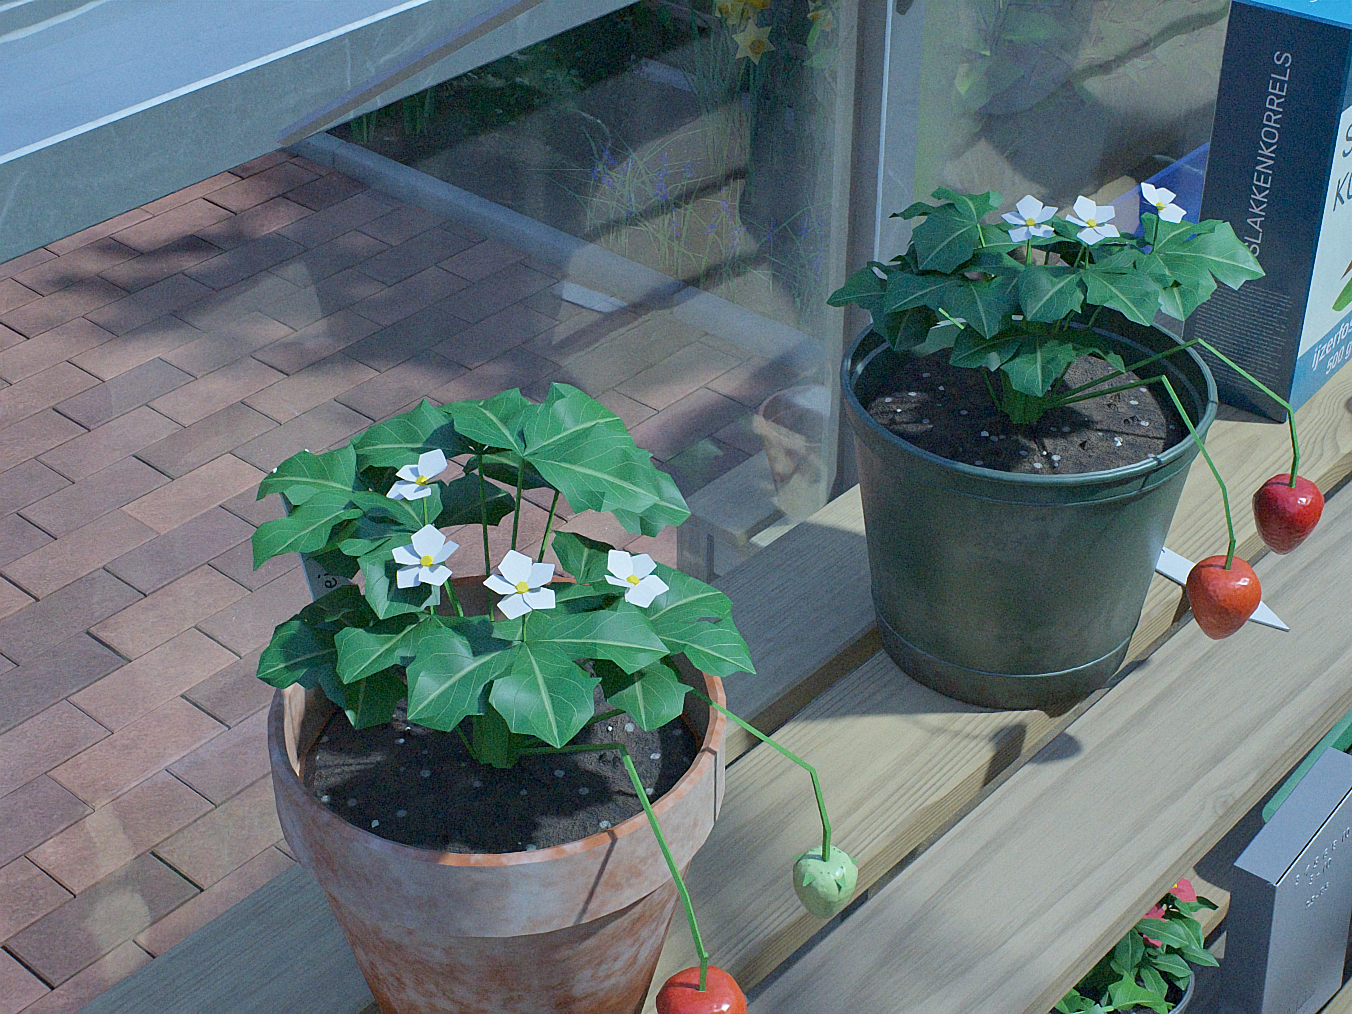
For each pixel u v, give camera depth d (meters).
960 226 0.817
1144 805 0.828
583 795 0.669
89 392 3.538
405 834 0.654
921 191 4.083
